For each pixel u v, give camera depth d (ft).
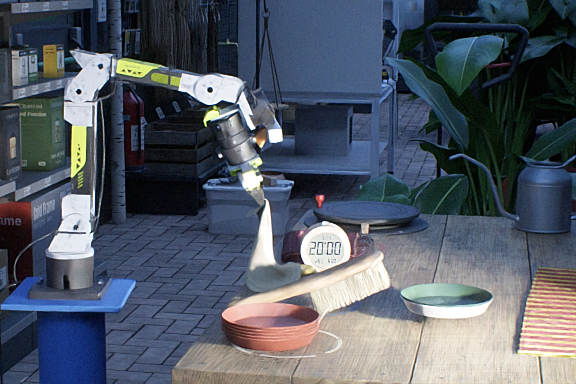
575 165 20.566
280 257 8.891
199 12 29.148
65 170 17.149
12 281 16.066
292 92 26.352
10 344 14.971
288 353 6.577
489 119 11.294
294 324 6.857
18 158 15.947
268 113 7.697
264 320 6.941
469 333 6.922
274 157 27.626
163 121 27.039
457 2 53.747
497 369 6.259
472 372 6.218
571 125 12.059
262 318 6.983
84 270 7.977
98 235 23.033
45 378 8.076
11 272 16.044
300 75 26.227
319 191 27.853
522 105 19.984
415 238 9.538
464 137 11.930
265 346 6.597
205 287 19.100
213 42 30.517
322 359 6.467
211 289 18.955
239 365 6.373
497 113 20.306
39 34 20.429
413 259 8.809
